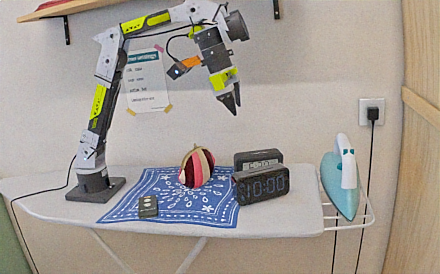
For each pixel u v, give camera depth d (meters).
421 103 0.803
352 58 0.989
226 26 0.738
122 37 0.797
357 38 0.967
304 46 1.008
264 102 1.086
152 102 1.155
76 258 1.478
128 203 0.909
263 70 1.055
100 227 0.817
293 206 0.821
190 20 0.748
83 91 1.195
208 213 0.831
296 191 0.892
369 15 0.937
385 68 0.976
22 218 1.480
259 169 0.849
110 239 1.388
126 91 1.161
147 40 1.093
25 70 1.218
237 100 0.865
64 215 0.859
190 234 0.768
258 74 1.062
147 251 1.366
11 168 1.392
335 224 1.170
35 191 1.014
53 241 1.477
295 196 0.867
